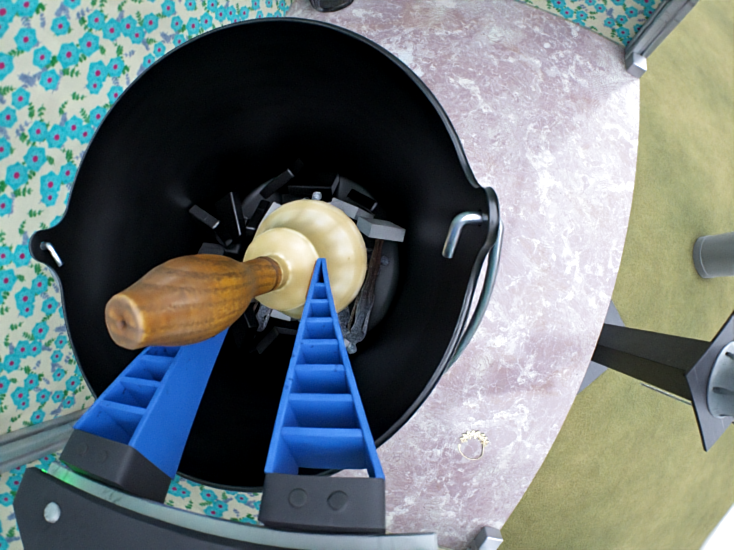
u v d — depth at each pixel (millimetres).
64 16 143
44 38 138
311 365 95
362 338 343
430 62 384
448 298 184
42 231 186
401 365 210
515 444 346
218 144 310
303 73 226
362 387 242
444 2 384
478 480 351
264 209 363
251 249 161
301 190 369
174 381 94
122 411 79
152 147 258
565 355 341
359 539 58
